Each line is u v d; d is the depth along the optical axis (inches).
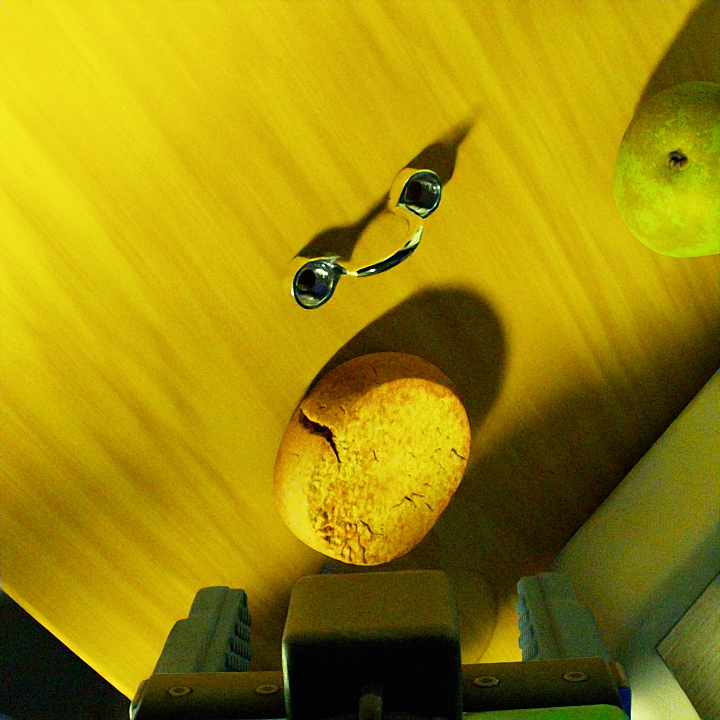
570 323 18.79
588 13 17.15
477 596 19.54
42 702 19.00
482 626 19.82
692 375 20.74
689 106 16.66
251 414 16.19
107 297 14.58
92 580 15.64
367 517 16.73
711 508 18.43
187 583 16.46
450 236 17.04
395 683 7.55
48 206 13.83
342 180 15.83
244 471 16.40
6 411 14.31
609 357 19.48
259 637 17.41
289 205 15.53
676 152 16.65
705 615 18.72
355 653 7.52
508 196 17.38
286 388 16.36
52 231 13.95
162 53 13.99
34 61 13.20
